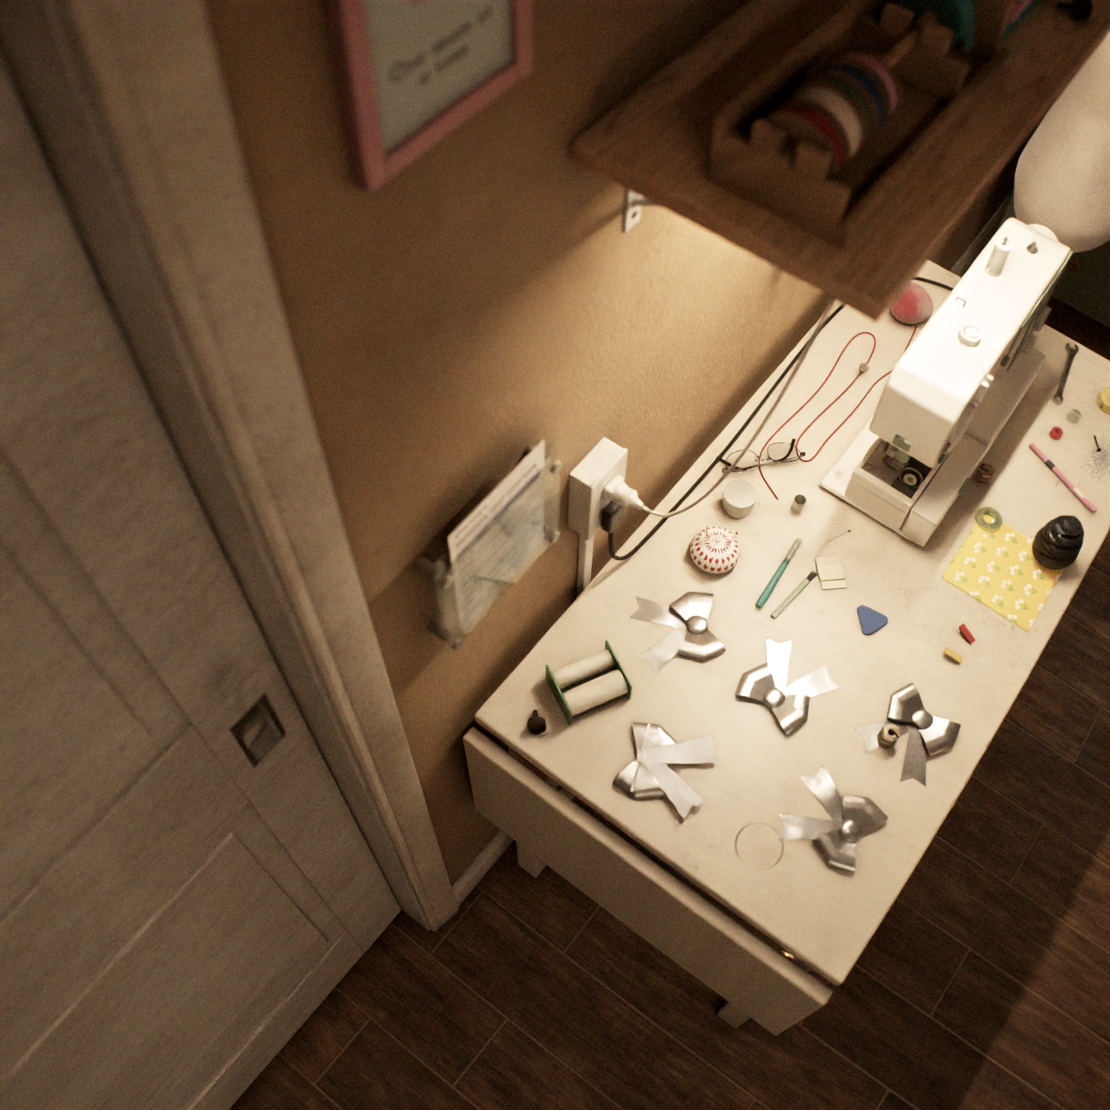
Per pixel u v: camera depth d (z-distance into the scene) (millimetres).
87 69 457
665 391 1376
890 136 840
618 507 1314
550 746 1371
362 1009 1892
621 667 1383
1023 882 2006
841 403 1652
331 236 676
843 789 1343
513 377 1001
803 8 949
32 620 735
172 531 813
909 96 868
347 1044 1860
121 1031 1236
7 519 671
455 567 1051
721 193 815
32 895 915
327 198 652
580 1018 1887
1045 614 1468
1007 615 1466
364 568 967
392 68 618
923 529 1476
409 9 599
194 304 594
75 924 1006
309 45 566
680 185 819
